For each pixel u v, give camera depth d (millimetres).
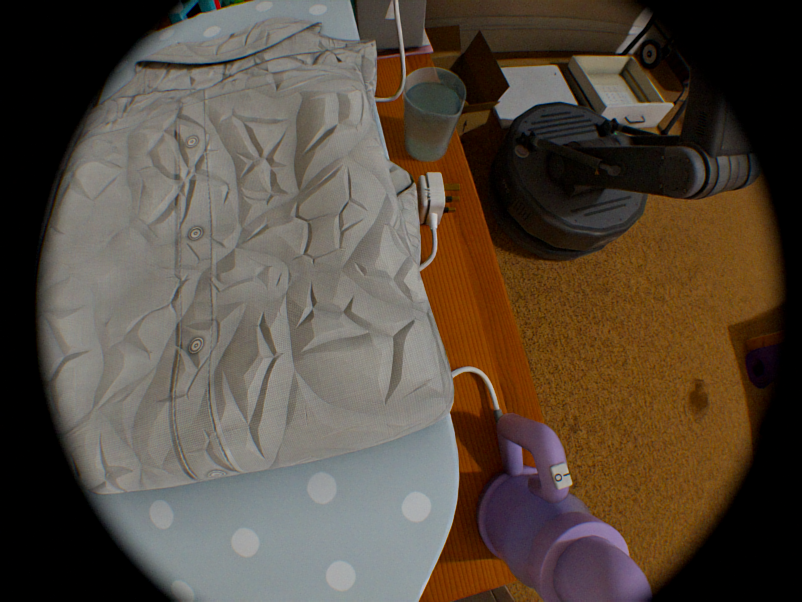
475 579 297
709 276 1230
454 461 224
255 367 184
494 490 304
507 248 1195
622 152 687
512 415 288
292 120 248
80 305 193
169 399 181
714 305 1200
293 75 268
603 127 1037
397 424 194
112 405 176
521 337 1119
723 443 1068
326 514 210
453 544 305
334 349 189
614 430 1062
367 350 190
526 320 1135
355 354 189
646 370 1118
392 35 401
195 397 180
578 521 204
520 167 988
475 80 1191
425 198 339
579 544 191
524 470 311
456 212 390
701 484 1028
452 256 376
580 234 958
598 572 164
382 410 187
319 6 322
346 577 201
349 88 252
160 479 172
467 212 391
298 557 202
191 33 307
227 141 251
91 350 187
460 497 316
